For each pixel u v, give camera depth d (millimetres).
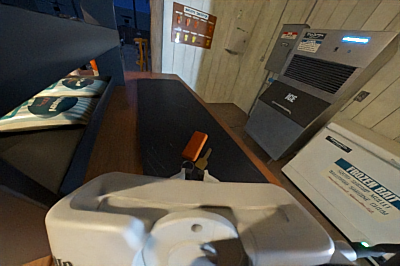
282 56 1707
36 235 74
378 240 741
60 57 83
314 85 1078
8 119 188
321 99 1013
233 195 100
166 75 770
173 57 1823
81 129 255
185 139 303
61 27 85
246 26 1782
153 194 92
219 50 2031
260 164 286
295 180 1287
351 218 871
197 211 63
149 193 92
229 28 1810
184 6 1423
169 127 329
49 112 220
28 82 56
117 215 56
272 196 100
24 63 54
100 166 203
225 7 1613
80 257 51
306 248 55
